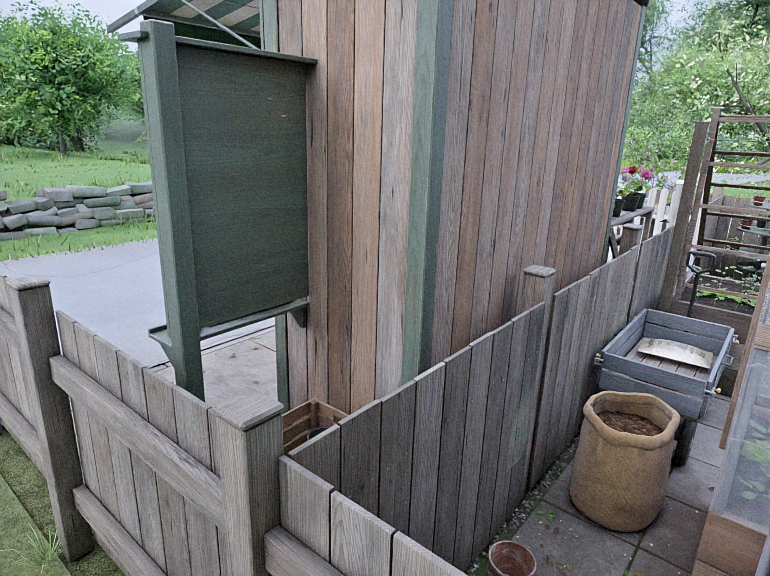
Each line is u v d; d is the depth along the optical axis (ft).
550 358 6.807
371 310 5.504
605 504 6.675
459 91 4.752
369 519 2.705
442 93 4.526
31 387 5.553
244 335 12.739
